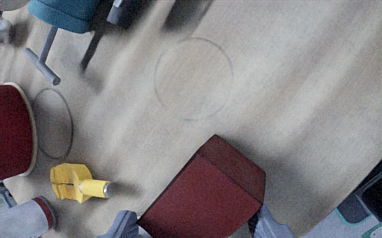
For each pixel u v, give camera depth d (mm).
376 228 232
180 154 178
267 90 150
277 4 140
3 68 263
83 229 235
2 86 231
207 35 160
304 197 148
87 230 232
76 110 213
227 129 163
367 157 130
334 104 135
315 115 140
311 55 137
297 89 143
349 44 126
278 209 156
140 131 188
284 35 141
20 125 225
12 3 178
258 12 145
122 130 195
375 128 126
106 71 194
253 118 156
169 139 180
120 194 205
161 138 182
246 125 158
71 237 247
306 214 149
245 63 153
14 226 194
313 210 147
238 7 149
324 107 138
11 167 220
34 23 227
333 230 951
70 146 221
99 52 195
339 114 134
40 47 226
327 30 131
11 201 1721
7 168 215
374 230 232
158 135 183
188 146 175
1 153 200
